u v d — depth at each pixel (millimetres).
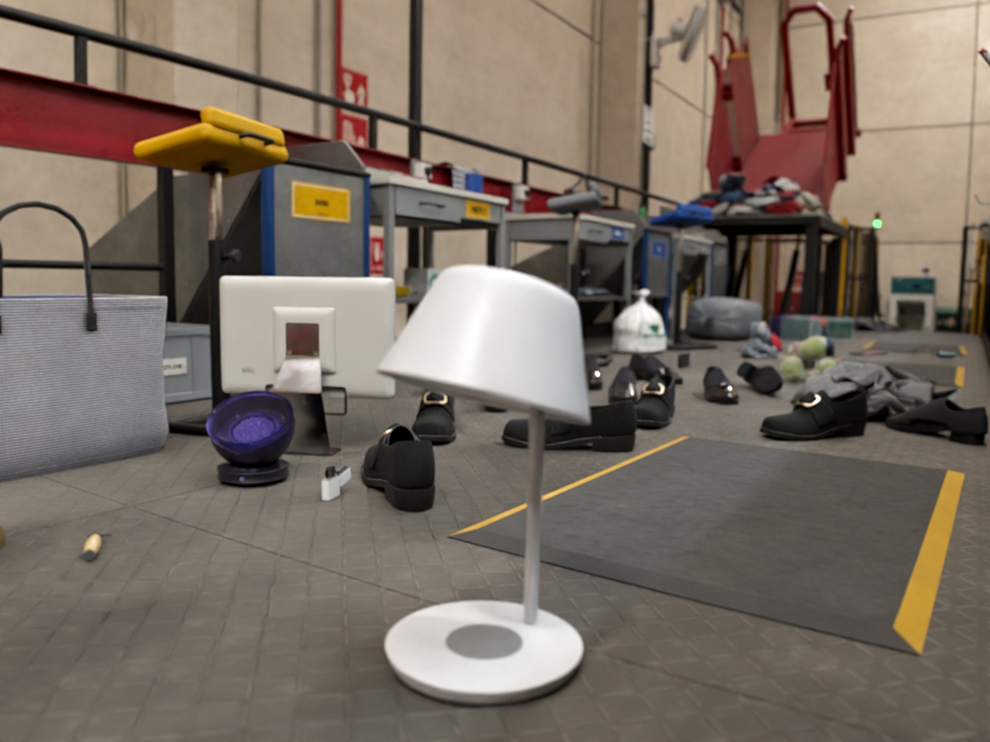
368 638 746
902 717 610
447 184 3764
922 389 2115
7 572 879
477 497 1257
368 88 5611
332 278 1544
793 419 1778
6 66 3486
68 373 1348
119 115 2305
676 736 587
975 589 881
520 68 7375
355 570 925
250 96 4718
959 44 12111
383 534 1061
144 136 2383
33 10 3563
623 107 8713
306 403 1524
